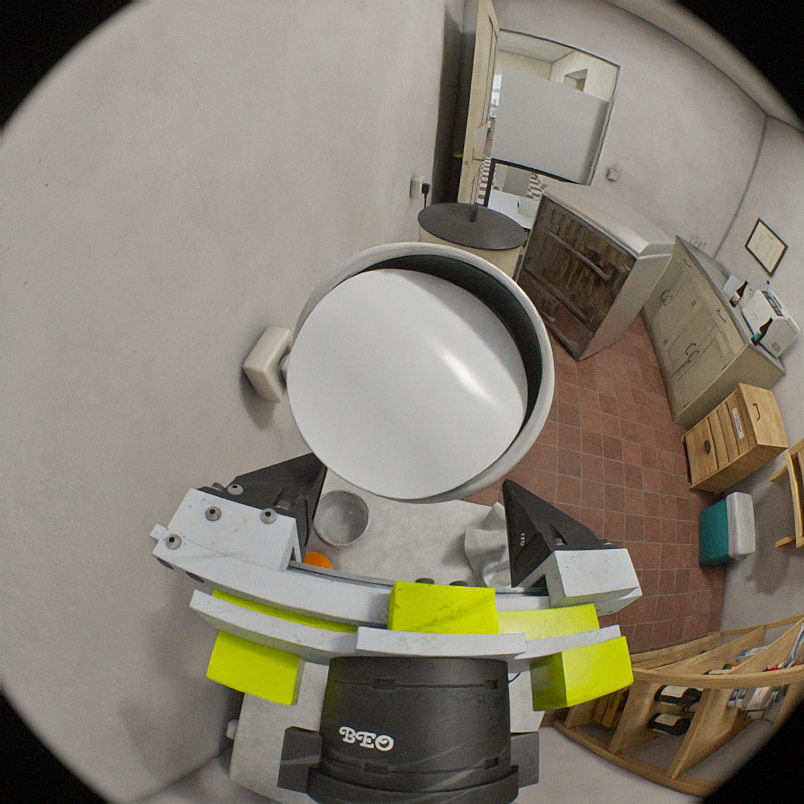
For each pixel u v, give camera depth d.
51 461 0.128
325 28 0.192
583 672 0.058
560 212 1.430
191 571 0.069
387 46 0.371
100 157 0.087
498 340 0.148
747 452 0.920
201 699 0.306
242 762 0.238
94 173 0.092
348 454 0.119
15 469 0.086
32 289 0.083
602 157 1.420
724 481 1.201
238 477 0.112
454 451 0.119
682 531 1.263
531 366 0.161
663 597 1.073
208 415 0.356
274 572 0.078
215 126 0.185
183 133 0.154
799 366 0.686
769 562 0.676
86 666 0.103
